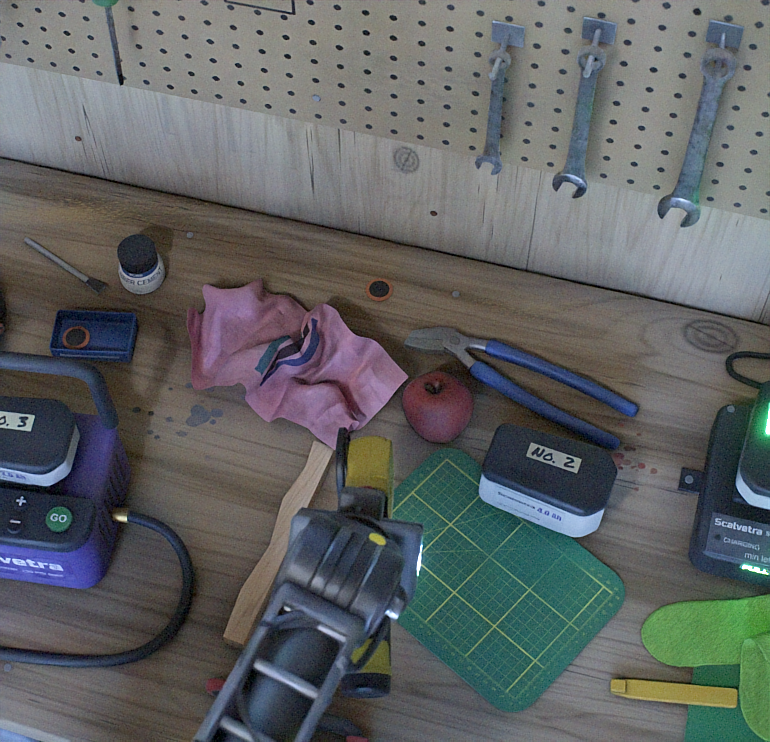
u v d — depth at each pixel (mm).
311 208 1556
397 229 1545
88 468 1303
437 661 1308
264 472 1412
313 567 922
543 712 1281
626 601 1337
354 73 1308
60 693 1292
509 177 1420
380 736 1271
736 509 1338
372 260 1545
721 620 1319
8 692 1293
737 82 1185
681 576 1350
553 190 1418
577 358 1478
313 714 851
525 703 1283
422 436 1406
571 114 1275
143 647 1305
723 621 1319
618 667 1303
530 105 1280
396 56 1274
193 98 1402
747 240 1399
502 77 1209
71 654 1312
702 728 1266
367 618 920
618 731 1271
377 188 1494
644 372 1469
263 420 1443
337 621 901
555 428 1436
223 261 1546
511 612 1330
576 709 1283
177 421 1443
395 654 1312
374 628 938
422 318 1506
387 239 1566
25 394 1460
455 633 1319
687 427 1435
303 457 1420
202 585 1349
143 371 1474
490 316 1506
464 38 1231
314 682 882
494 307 1512
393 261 1544
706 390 1457
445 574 1350
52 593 1345
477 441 1428
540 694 1287
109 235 1566
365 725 1277
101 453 1311
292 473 1411
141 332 1499
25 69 1482
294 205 1559
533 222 1470
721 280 1465
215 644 1318
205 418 1444
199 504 1394
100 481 1298
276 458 1420
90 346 1488
